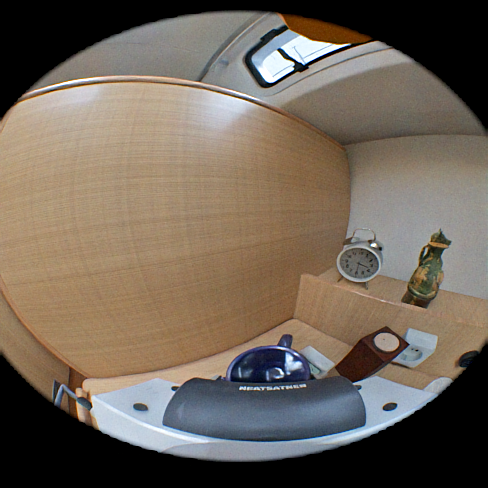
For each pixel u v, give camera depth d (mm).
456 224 142
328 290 250
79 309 105
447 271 152
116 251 130
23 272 62
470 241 106
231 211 193
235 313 229
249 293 236
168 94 110
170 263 163
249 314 247
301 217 271
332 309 242
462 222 127
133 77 70
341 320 224
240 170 189
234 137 174
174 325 175
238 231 204
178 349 182
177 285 171
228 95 150
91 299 115
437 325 73
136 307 146
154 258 153
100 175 106
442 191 167
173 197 153
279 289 276
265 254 238
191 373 163
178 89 112
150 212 143
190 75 285
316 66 105
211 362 195
